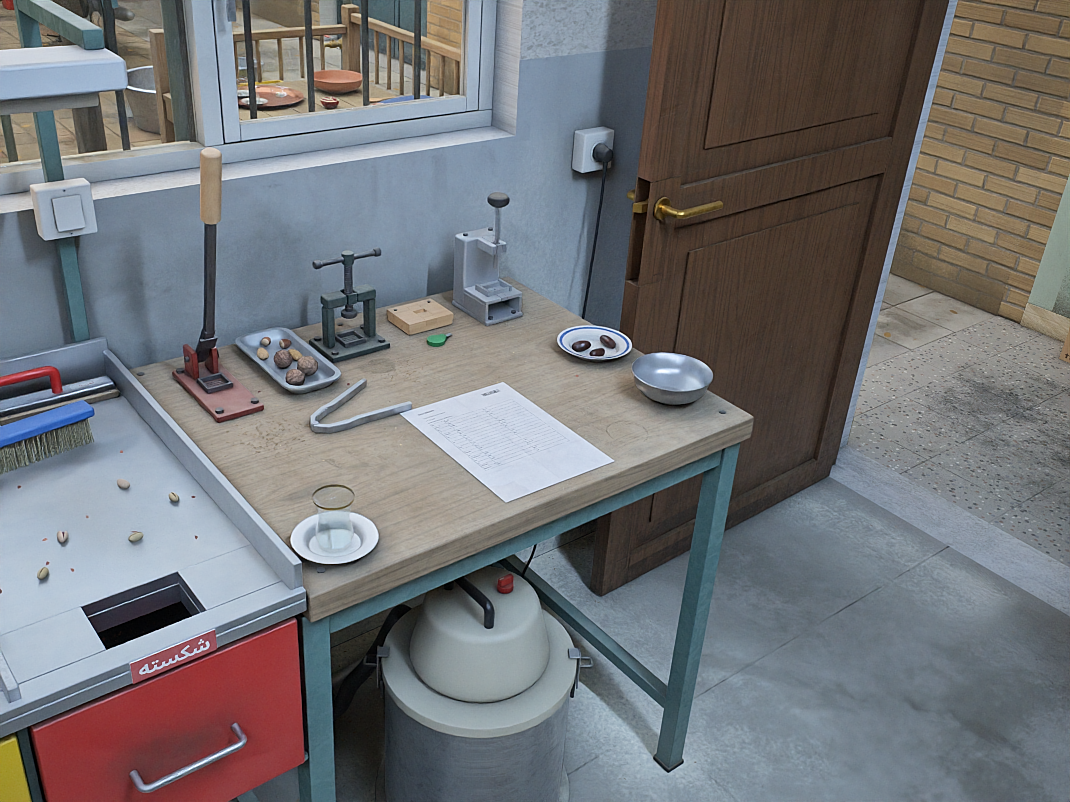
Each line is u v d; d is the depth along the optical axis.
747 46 2.176
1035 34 3.998
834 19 2.327
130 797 1.293
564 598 2.415
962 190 4.384
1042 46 3.989
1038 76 4.028
